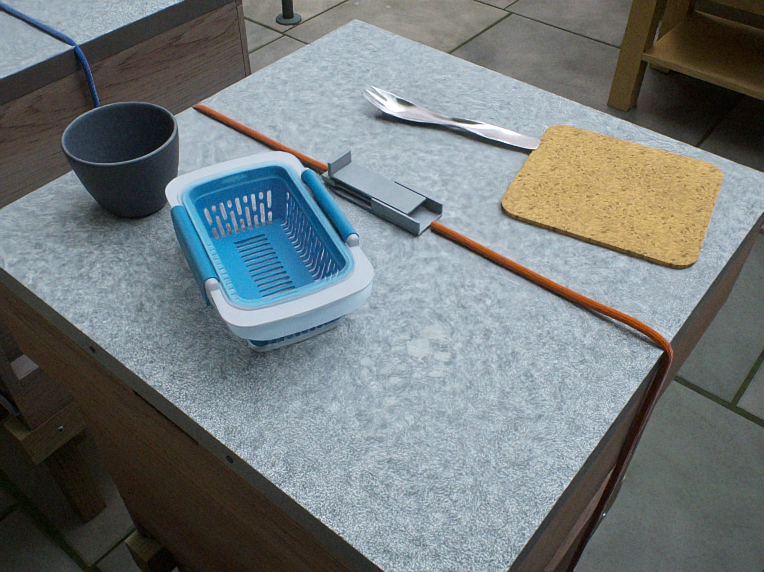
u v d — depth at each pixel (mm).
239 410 486
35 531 1345
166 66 951
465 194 649
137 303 554
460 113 741
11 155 838
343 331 535
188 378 505
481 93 768
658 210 626
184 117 734
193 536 774
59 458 1220
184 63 971
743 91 2077
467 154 691
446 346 526
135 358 517
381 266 584
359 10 2853
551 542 522
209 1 956
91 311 548
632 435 595
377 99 740
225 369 510
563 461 460
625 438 597
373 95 740
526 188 647
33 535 1340
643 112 2347
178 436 528
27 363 1034
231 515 554
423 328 538
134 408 563
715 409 1541
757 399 1561
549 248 599
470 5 2887
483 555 417
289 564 527
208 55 997
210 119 732
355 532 426
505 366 513
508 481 450
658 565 1305
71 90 860
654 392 553
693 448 1474
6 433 1494
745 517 1370
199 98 1019
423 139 708
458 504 439
